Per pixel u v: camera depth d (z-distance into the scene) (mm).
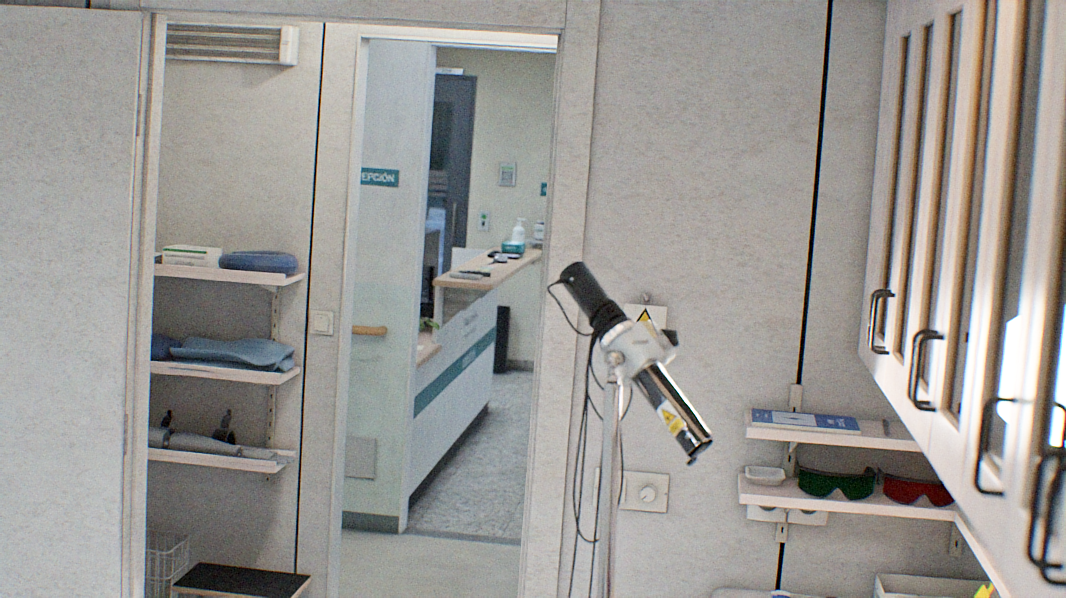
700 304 3070
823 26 2982
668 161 3047
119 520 3220
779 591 3080
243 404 5328
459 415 8356
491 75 11141
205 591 5071
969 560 3057
